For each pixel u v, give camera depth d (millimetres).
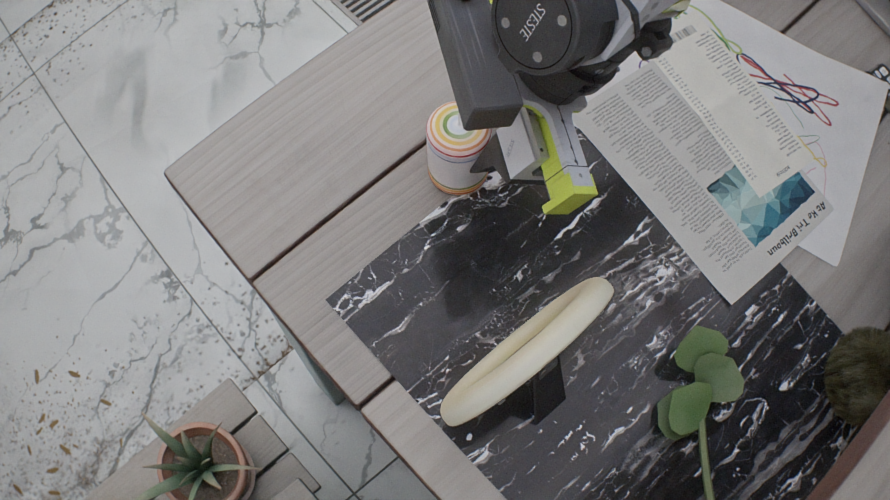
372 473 1417
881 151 686
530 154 535
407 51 708
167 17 1745
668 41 476
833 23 737
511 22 445
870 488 215
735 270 640
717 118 688
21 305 1507
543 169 541
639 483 583
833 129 690
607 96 693
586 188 523
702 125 687
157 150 1627
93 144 1632
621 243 648
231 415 1111
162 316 1507
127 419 1437
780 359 616
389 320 624
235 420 1109
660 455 590
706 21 727
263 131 679
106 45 1721
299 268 638
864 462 218
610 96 693
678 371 613
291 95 691
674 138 681
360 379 609
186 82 1684
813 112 696
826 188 670
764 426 597
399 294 631
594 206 658
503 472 586
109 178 1605
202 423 998
